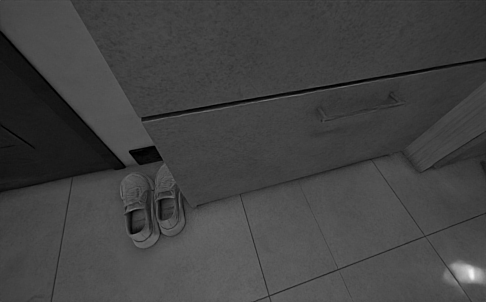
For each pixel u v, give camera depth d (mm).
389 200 824
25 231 691
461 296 658
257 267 671
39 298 598
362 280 667
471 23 379
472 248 740
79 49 460
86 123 620
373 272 681
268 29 275
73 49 456
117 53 245
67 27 422
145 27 232
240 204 782
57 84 506
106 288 619
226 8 240
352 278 669
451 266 704
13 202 740
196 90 321
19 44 422
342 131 575
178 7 225
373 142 708
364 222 770
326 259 695
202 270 658
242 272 661
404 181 875
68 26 421
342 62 363
